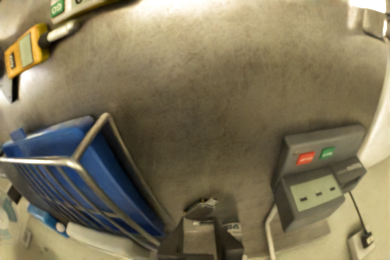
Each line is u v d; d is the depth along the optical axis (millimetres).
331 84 129
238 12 98
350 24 82
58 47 101
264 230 318
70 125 136
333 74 122
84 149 104
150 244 323
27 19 63
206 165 198
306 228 288
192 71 129
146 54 119
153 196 234
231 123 161
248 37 111
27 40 67
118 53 116
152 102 146
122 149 172
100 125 130
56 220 218
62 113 149
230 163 196
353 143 153
